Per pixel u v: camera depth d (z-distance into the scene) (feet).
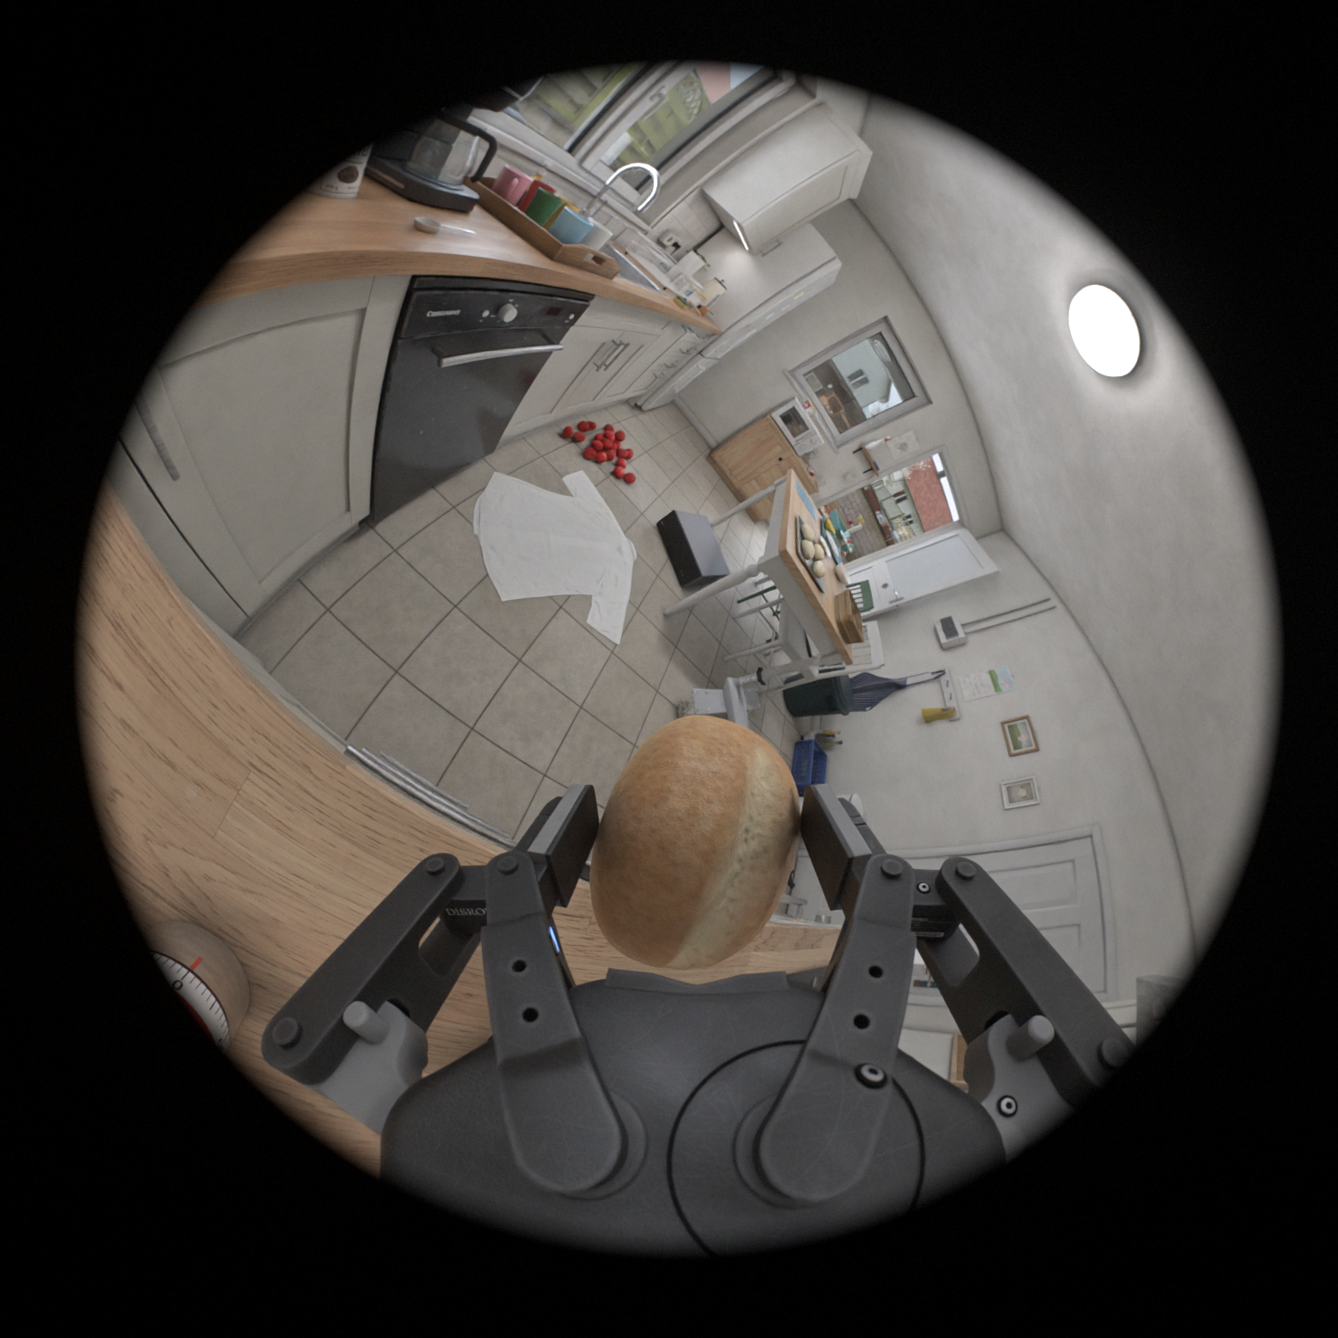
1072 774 3.457
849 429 8.119
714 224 2.984
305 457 1.022
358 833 0.346
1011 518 6.778
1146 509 1.558
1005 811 4.197
